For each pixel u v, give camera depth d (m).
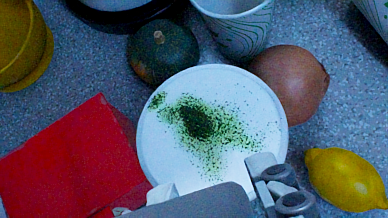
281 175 0.139
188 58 0.378
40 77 0.454
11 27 0.470
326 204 0.345
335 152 0.319
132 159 0.316
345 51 0.385
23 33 0.463
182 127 0.237
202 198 0.065
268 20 0.342
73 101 0.434
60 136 0.337
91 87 0.435
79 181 0.320
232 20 0.308
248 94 0.235
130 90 0.423
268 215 0.125
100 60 0.443
